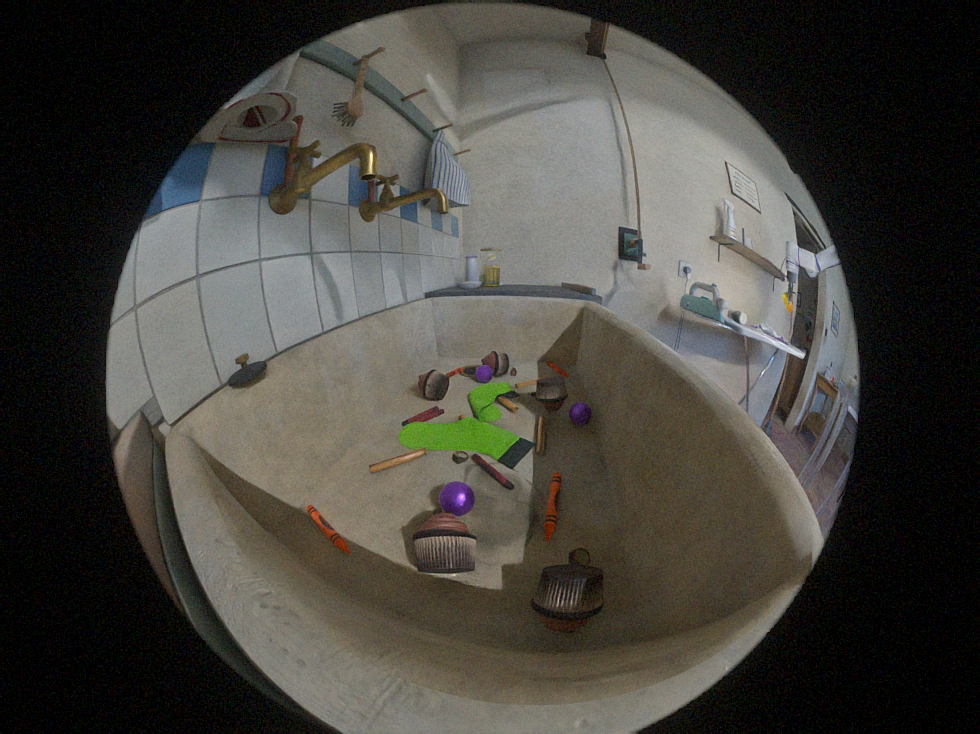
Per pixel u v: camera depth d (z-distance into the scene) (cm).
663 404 18.0
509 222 89.6
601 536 20.4
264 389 19.7
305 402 26.5
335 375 32.5
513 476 30.3
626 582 14.5
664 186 58.7
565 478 29.2
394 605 14.2
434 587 16.6
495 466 32.2
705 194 49.9
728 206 42.1
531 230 89.3
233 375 16.2
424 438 37.7
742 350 78.7
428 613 14.0
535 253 94.1
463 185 56.6
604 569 16.7
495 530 22.8
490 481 29.5
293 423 24.3
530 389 52.5
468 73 43.0
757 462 5.8
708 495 9.2
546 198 80.2
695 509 10.1
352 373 36.5
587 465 30.8
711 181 43.1
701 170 42.6
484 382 55.2
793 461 50.7
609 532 20.6
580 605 10.6
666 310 88.3
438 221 70.1
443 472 31.3
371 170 14.8
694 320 84.9
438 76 33.5
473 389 50.6
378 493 27.3
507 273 101.4
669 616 6.6
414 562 19.0
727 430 9.2
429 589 16.4
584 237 84.9
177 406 8.5
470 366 65.3
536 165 72.7
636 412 24.0
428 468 31.9
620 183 66.5
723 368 88.5
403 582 16.8
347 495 26.3
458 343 69.9
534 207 83.7
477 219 91.7
